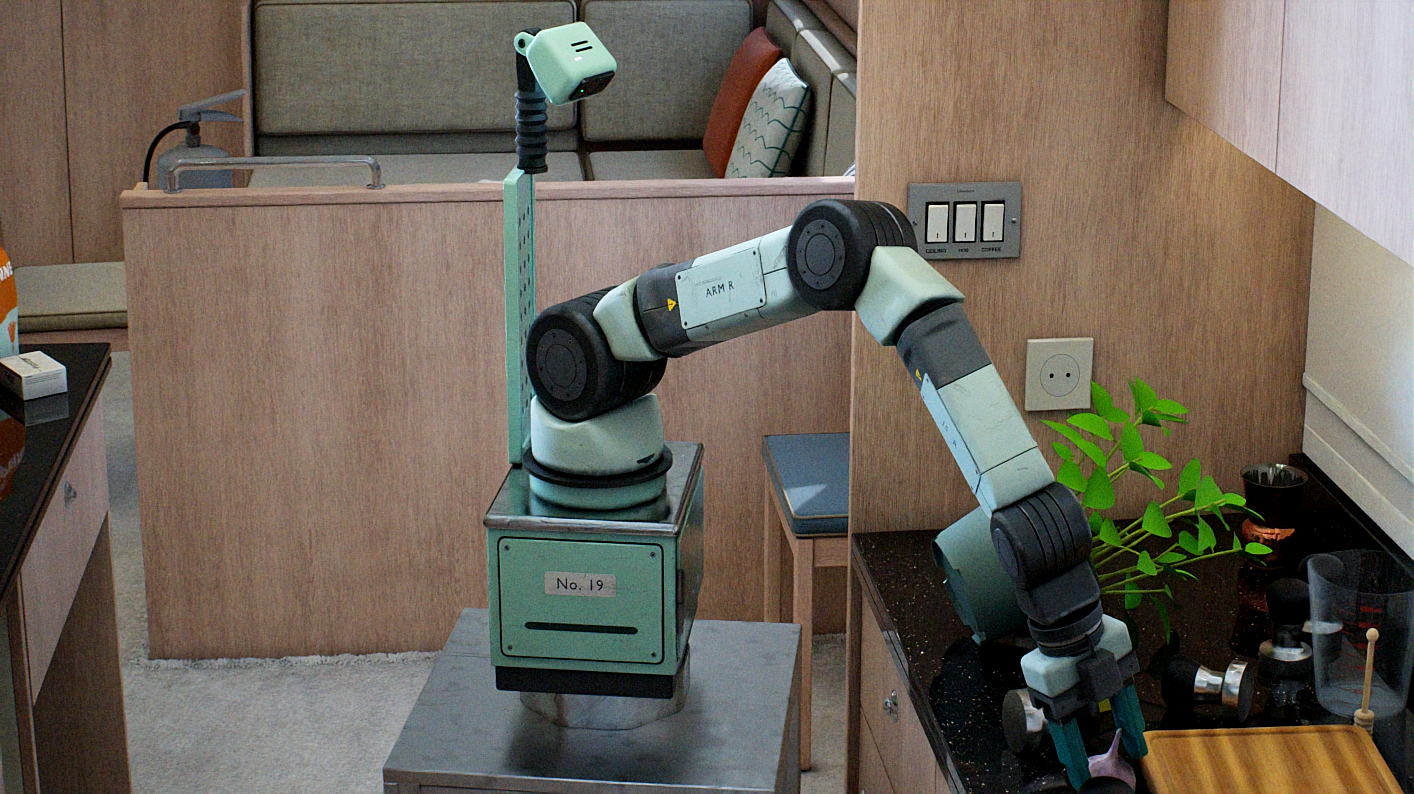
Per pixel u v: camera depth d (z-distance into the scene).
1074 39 2.705
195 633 4.490
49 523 2.926
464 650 2.633
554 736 2.433
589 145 7.141
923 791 2.436
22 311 5.082
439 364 4.473
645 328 2.326
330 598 4.530
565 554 2.373
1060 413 2.803
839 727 4.357
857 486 2.772
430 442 4.503
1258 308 2.826
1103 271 2.775
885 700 2.587
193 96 6.989
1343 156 2.173
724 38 7.040
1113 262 2.775
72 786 3.512
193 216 4.314
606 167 6.784
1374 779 2.147
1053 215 2.747
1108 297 2.783
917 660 2.434
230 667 4.488
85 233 7.009
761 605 4.714
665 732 2.454
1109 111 2.733
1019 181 2.729
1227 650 2.475
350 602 4.540
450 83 6.893
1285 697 2.363
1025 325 2.770
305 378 4.425
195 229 4.320
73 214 6.989
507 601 2.386
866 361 2.740
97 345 3.387
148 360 4.355
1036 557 2.028
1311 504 2.797
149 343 4.349
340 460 4.474
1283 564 2.706
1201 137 2.763
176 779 4.024
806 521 4.064
